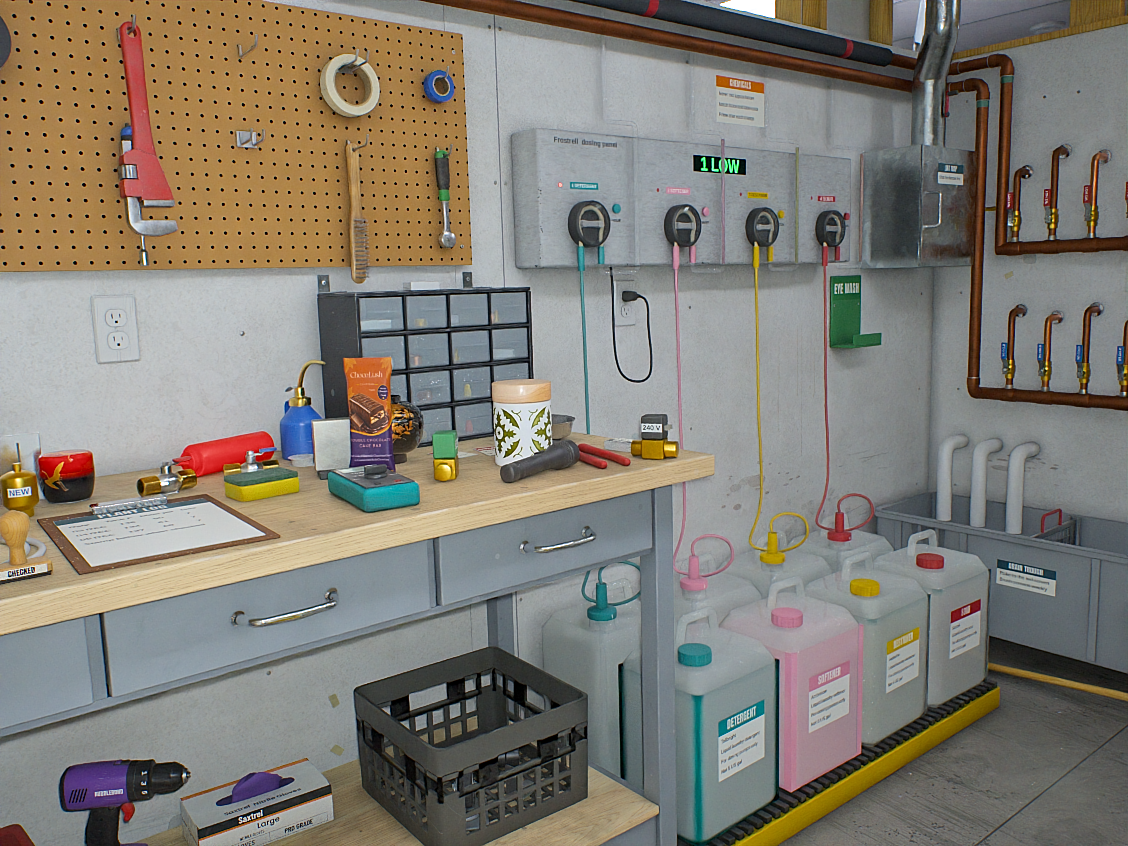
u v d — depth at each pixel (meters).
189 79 1.644
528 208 2.084
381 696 1.848
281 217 1.771
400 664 2.055
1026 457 3.028
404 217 1.934
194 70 1.648
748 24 2.457
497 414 1.598
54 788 1.633
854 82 2.895
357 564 1.294
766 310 2.729
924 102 2.892
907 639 2.332
